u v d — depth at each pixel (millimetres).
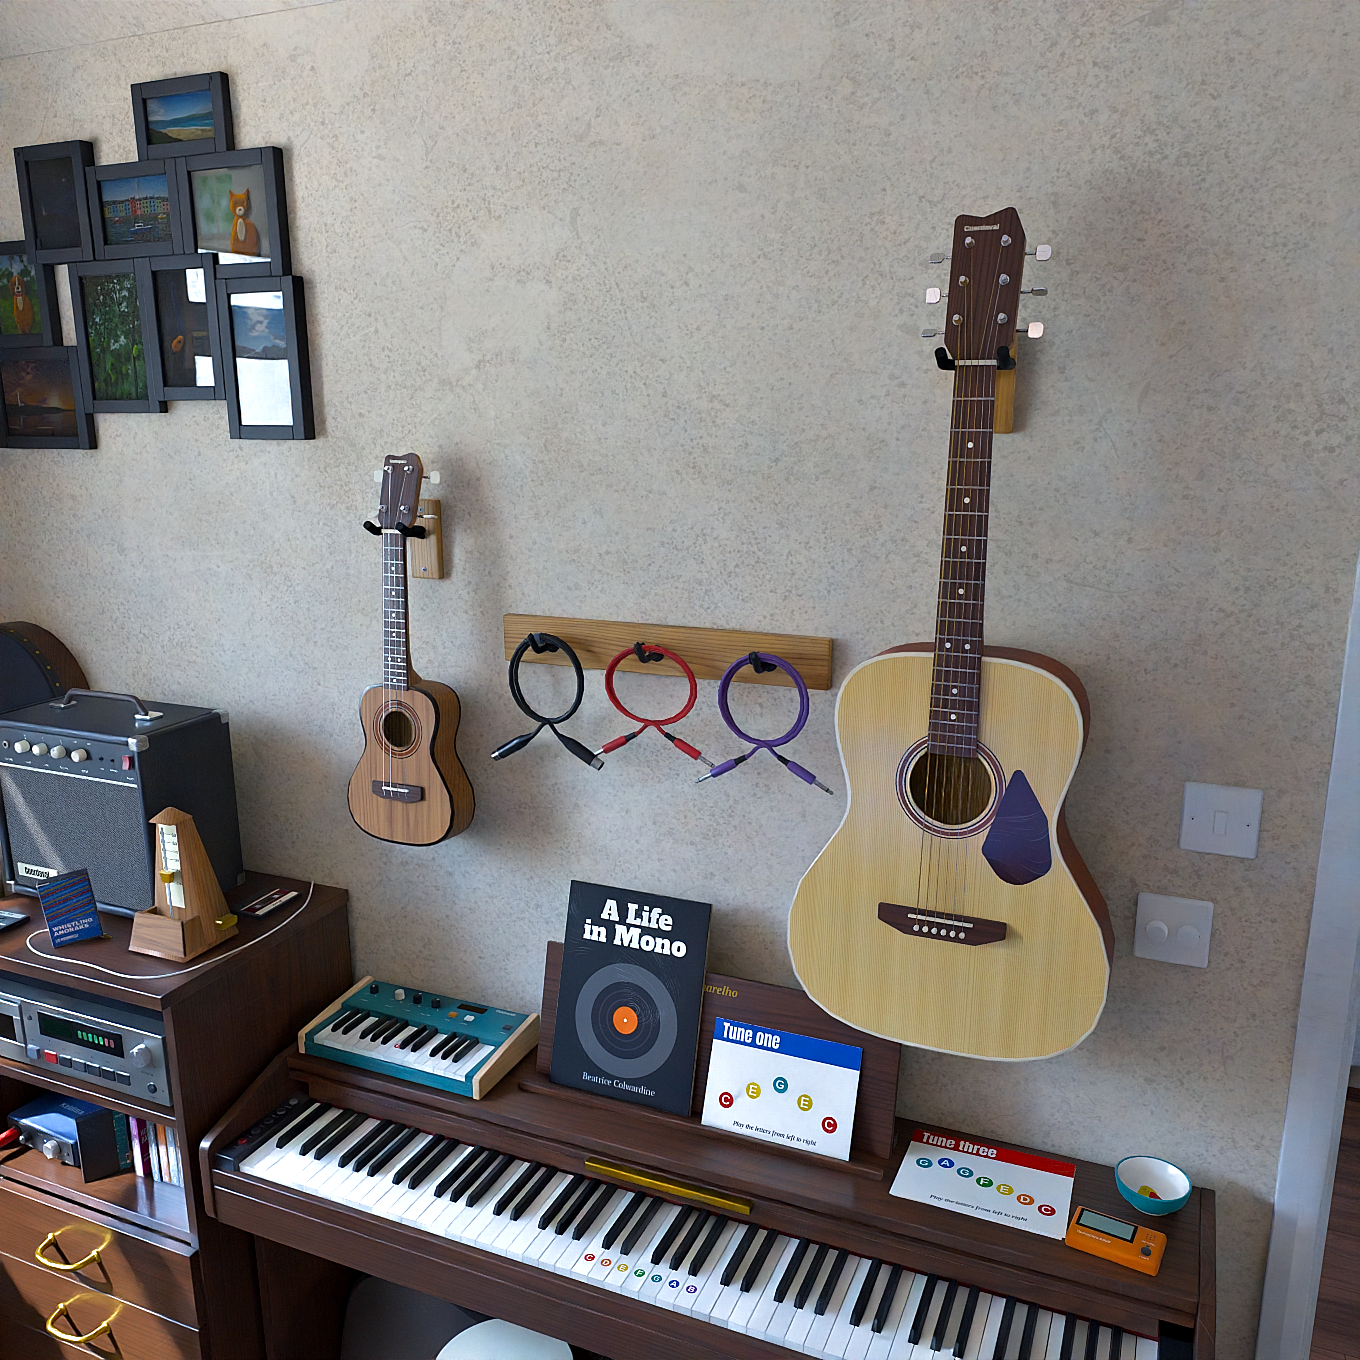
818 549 1546
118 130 1852
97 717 1874
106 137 1865
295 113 1717
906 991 1445
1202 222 1290
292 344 1777
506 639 1749
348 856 1993
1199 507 1353
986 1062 1609
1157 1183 1499
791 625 1584
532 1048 1833
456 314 1684
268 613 1946
